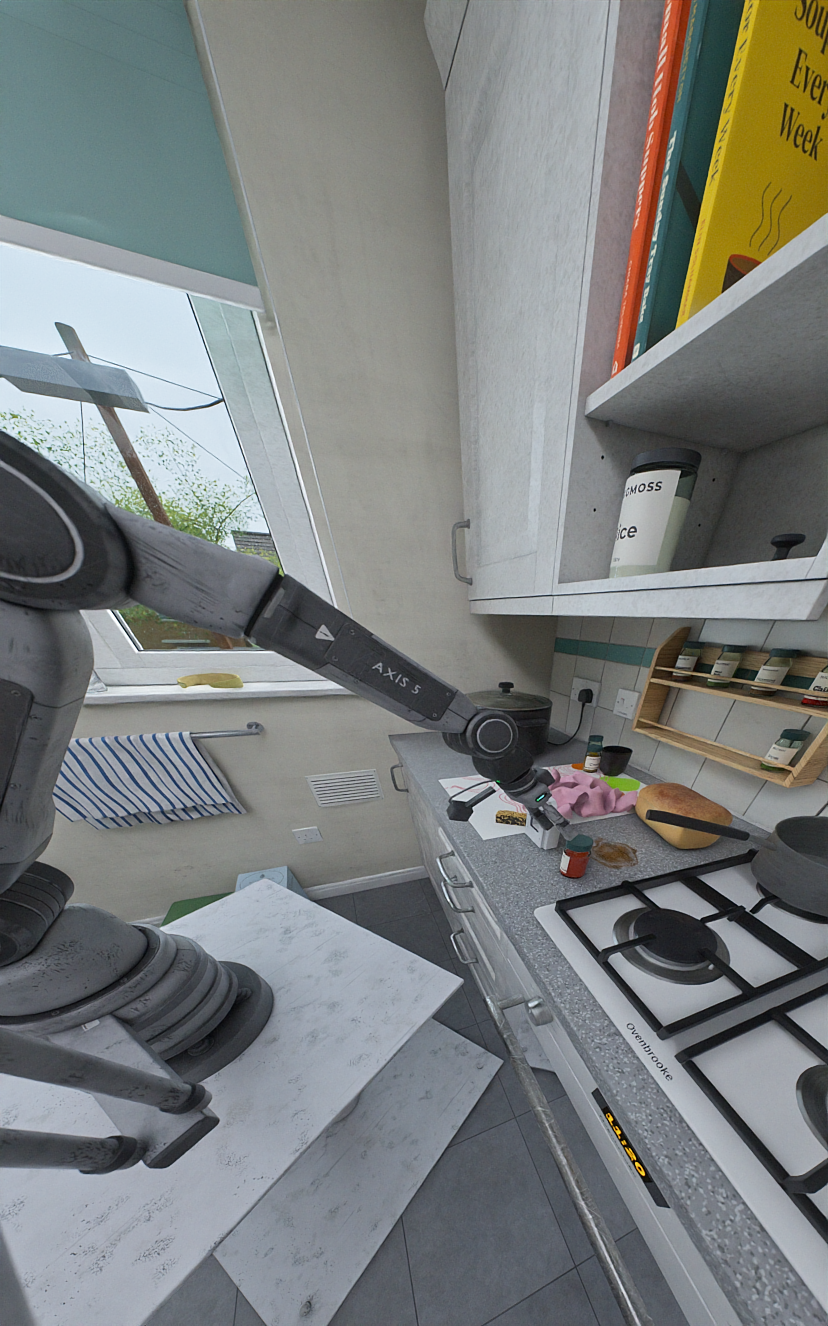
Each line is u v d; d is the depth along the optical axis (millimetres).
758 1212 250
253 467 812
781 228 354
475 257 563
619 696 985
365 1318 670
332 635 243
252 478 823
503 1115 948
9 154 473
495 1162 866
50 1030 327
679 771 886
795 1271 231
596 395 453
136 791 1001
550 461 542
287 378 673
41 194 494
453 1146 890
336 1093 441
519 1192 822
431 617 1027
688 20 297
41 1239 334
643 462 477
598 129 352
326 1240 743
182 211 533
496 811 761
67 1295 307
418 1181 824
